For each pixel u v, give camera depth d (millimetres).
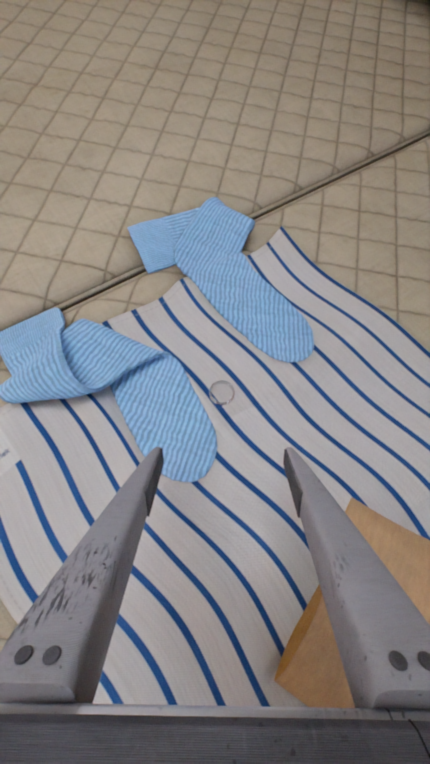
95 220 366
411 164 442
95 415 265
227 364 304
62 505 252
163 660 221
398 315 349
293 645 228
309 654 212
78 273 342
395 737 67
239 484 267
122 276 356
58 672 81
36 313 332
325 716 78
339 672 212
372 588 102
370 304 342
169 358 291
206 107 458
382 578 105
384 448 287
